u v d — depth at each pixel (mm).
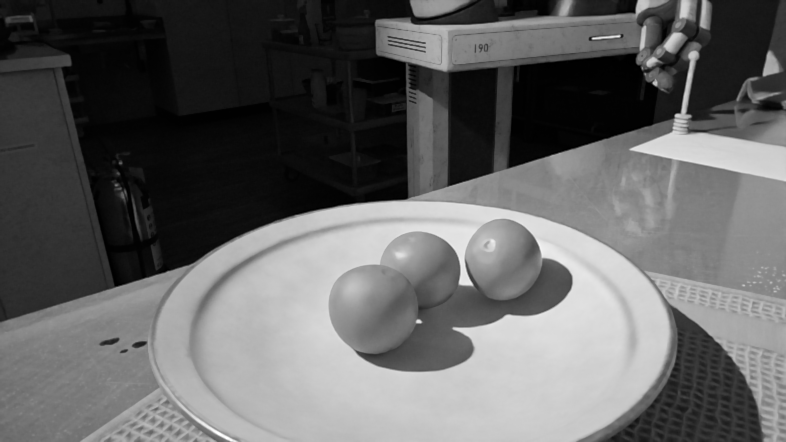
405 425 277
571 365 303
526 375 310
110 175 1929
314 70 3070
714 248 479
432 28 1098
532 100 4045
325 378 316
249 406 268
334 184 2958
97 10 4825
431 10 1119
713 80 2969
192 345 301
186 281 347
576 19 1176
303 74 5417
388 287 314
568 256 385
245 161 3931
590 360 299
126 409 316
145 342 374
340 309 317
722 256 465
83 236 1773
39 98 1596
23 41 1936
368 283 314
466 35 1074
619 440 282
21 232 1666
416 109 1461
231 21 4864
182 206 3172
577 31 1180
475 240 362
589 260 372
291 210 3076
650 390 244
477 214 440
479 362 326
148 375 343
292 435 248
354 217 445
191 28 4684
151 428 298
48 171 1662
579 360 304
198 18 4694
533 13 1370
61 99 1629
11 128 1577
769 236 497
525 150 4001
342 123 2746
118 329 390
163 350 283
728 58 2886
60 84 1617
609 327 318
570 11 1243
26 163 1623
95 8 4812
